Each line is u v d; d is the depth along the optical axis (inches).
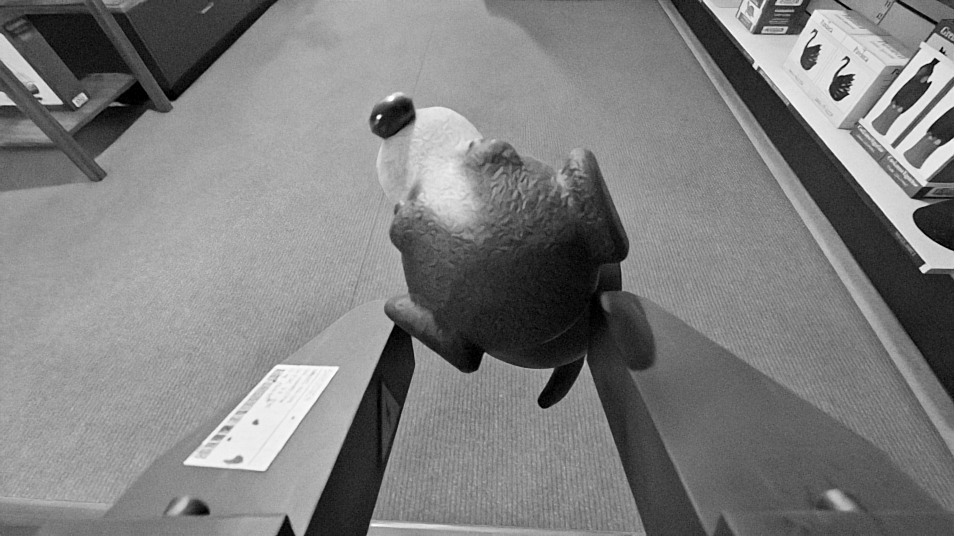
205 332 47.96
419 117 3.74
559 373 7.40
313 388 3.28
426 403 42.22
